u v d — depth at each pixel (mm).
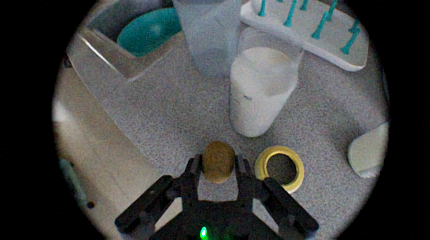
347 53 274
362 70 259
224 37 314
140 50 549
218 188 182
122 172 1039
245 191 110
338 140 200
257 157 197
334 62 259
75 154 1112
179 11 522
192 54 294
